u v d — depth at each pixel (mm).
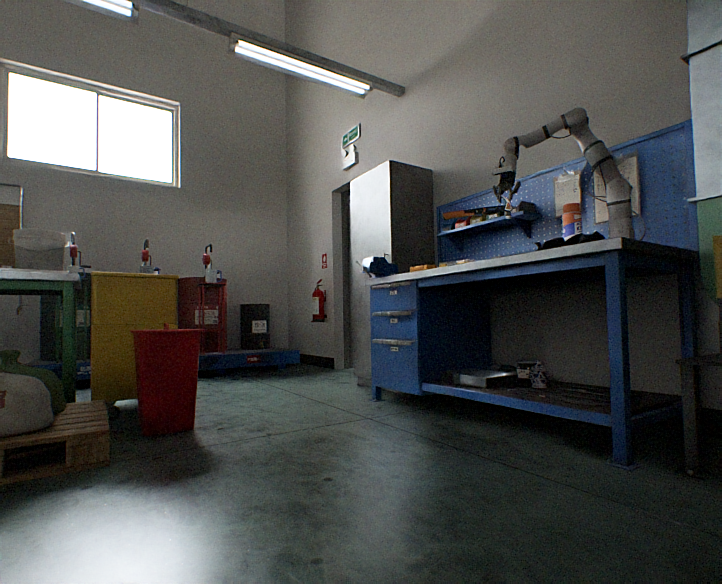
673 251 1751
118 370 2407
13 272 2171
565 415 1738
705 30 1667
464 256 3114
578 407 1735
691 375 1450
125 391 2421
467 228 2844
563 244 1735
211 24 2860
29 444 1519
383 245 3257
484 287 2835
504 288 2759
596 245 1591
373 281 2857
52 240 2400
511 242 2765
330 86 3499
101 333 2370
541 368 2233
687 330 1900
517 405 1935
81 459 1601
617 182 1883
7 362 1907
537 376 2226
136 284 2476
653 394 1990
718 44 1632
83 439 1607
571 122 2012
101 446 1638
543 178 2571
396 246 3197
